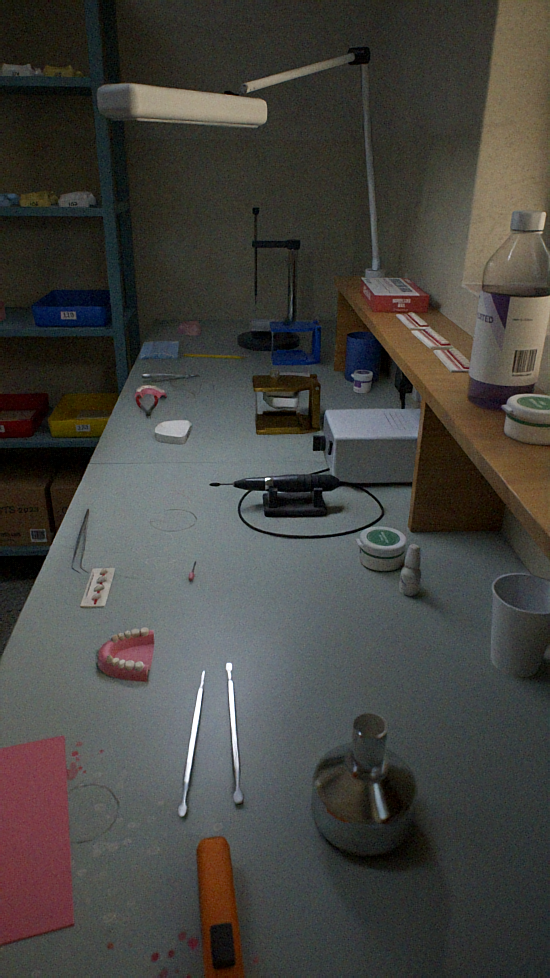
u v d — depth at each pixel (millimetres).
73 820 541
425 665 708
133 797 560
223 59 1861
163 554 898
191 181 1988
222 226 2046
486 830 536
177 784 572
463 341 1037
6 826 532
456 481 925
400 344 1017
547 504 556
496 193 1062
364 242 1933
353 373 1566
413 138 1400
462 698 666
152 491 1063
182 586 832
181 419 1349
